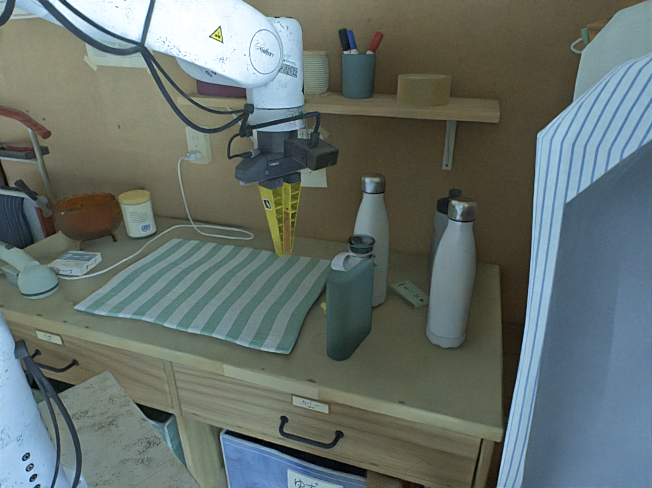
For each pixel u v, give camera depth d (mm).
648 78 249
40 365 866
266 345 750
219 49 413
